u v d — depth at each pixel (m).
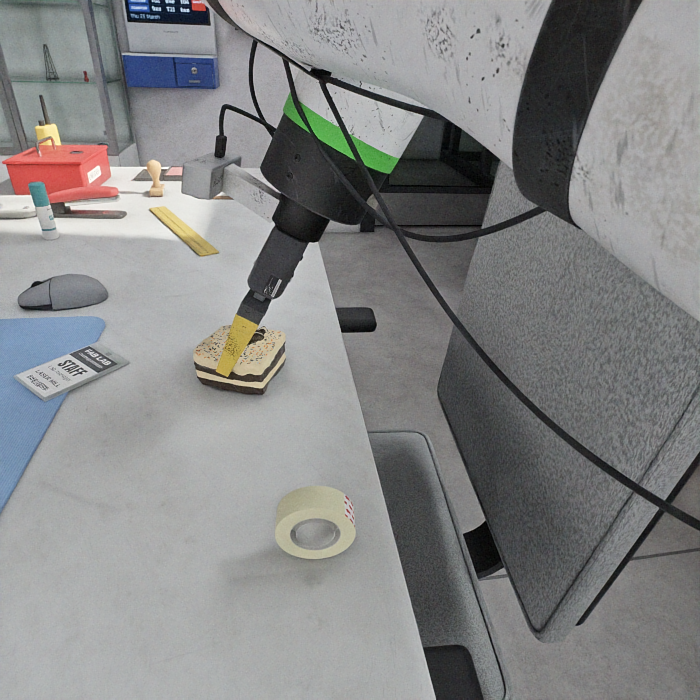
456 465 1.432
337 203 0.381
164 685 0.265
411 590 0.606
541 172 0.138
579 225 0.151
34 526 0.347
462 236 0.291
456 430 0.703
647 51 0.099
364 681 0.272
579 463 0.411
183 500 0.375
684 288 0.121
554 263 0.471
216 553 0.337
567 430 0.432
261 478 0.398
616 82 0.106
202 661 0.276
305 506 0.309
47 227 0.826
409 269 2.705
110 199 0.934
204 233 0.899
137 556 0.332
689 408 0.311
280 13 0.206
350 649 0.286
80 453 0.411
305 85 0.351
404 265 2.752
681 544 1.224
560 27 0.111
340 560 0.337
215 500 0.376
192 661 0.276
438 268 2.738
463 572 0.641
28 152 1.098
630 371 0.355
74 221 0.927
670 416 0.325
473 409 0.645
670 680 0.945
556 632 0.449
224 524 0.358
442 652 0.353
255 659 0.279
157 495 0.377
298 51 0.226
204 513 0.365
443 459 1.451
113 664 0.272
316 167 0.364
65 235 0.859
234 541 0.346
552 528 0.440
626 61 0.103
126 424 0.445
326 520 0.319
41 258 0.766
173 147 2.767
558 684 0.933
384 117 0.348
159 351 0.552
